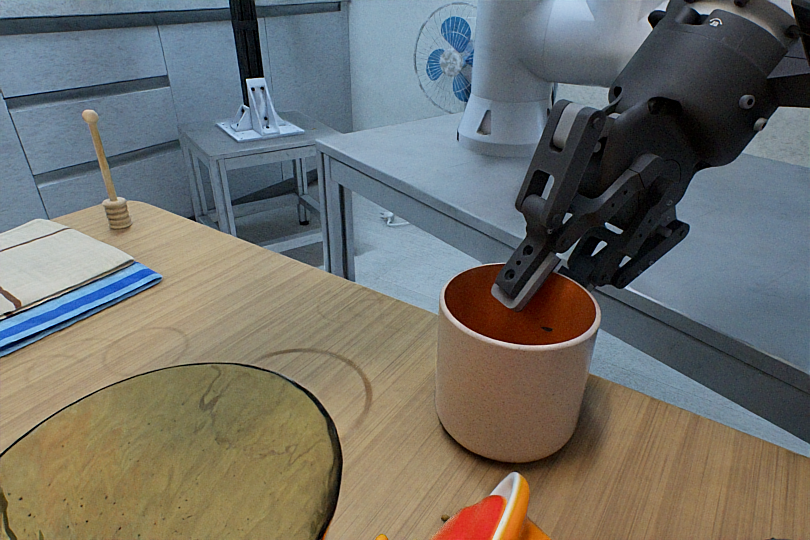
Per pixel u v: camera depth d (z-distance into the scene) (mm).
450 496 264
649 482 273
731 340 395
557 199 260
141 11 1712
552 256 282
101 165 496
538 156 269
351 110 2709
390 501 261
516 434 262
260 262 467
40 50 1539
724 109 255
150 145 1880
